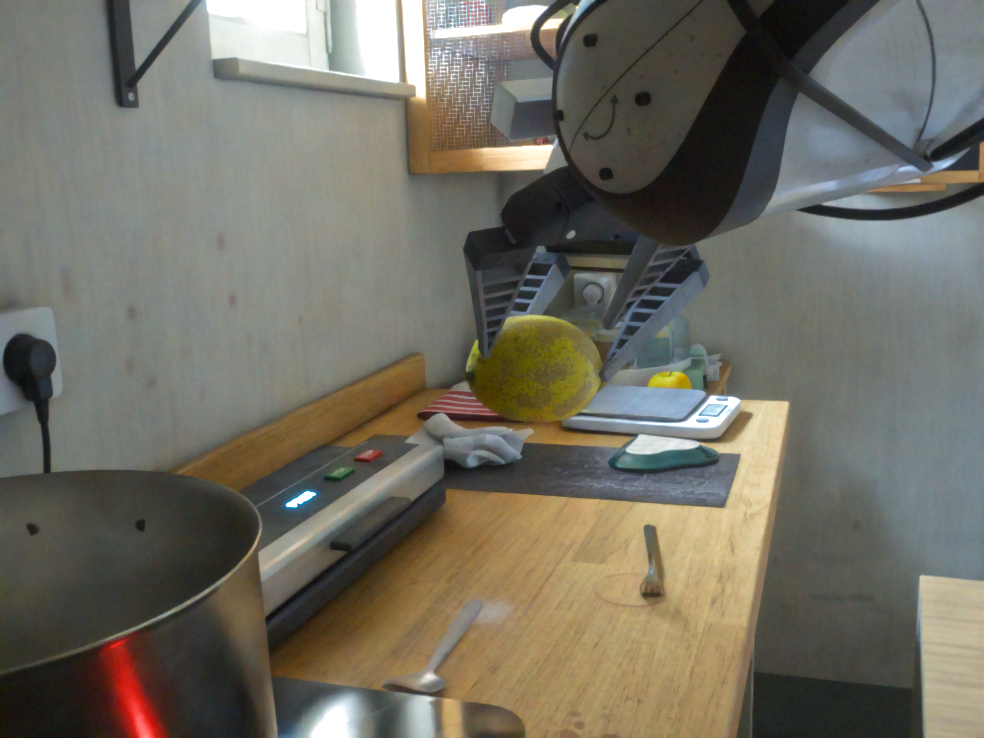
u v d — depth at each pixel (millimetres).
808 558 1966
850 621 1964
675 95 299
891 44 324
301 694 562
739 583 830
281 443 1202
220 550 539
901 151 337
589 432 1320
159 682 378
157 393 1004
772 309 1891
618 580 848
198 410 1071
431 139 1571
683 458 1153
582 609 795
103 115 915
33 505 564
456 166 1552
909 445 1858
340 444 1312
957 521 1857
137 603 579
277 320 1221
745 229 1877
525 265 540
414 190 1609
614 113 315
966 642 956
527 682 685
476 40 1580
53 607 578
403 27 1534
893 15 327
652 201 322
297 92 1249
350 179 1395
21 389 785
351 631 773
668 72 298
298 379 1274
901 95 331
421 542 954
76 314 890
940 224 1762
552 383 624
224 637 413
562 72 337
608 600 810
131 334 963
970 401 1806
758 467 1140
